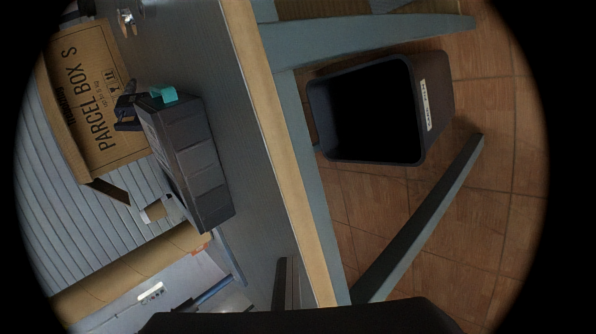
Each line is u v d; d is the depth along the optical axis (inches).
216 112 7.52
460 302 41.14
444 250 39.98
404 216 44.09
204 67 6.80
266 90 5.97
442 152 33.64
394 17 11.59
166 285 81.69
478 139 26.74
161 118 7.20
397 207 44.52
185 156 8.15
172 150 7.80
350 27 9.47
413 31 13.02
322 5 29.69
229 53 5.48
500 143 26.93
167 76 9.92
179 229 14.84
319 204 9.67
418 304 2.62
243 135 6.76
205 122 8.22
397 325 2.38
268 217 7.99
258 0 7.01
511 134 25.45
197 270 88.61
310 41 8.22
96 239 65.52
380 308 2.67
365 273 14.84
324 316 2.67
